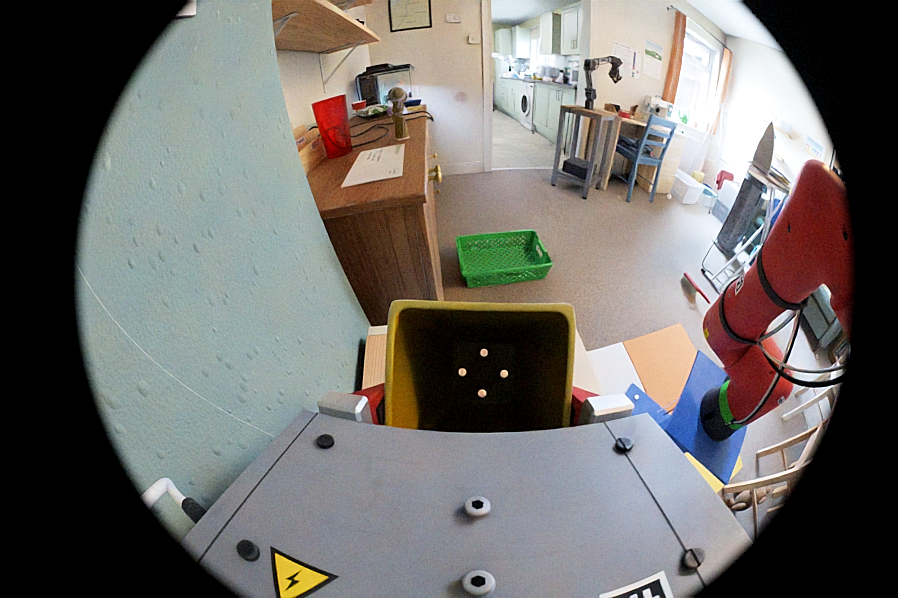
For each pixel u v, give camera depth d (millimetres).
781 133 845
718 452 296
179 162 72
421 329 152
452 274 1377
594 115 1487
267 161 173
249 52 102
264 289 173
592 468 53
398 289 495
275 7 162
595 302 1201
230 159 123
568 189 2108
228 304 126
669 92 1631
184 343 80
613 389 868
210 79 74
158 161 55
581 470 53
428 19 1276
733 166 1825
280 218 202
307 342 233
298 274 233
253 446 112
